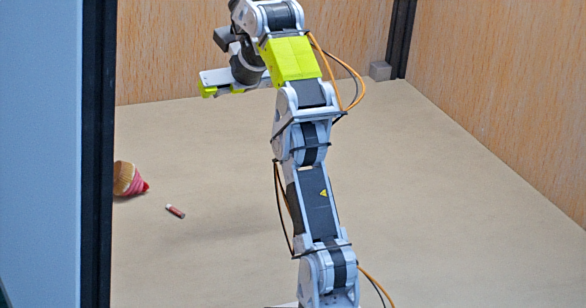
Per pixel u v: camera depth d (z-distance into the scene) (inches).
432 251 79.73
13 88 60.61
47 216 57.22
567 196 85.60
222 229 79.62
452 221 83.52
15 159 62.71
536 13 86.03
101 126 50.26
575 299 76.24
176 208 80.70
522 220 84.61
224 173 86.47
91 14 47.22
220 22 94.97
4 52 61.50
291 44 67.91
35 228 60.31
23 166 60.98
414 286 75.77
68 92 49.93
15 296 68.35
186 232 78.85
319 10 98.79
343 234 67.56
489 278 77.46
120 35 91.45
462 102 96.72
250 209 82.29
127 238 77.50
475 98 94.88
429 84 101.10
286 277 75.26
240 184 85.27
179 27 93.48
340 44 101.59
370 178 87.95
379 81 103.80
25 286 65.04
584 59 81.76
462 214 84.54
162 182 84.43
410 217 83.45
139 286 72.83
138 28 91.86
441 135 95.51
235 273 75.11
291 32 68.17
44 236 58.52
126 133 90.53
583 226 84.37
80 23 47.20
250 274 75.17
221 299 72.45
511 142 91.13
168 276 74.09
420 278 76.66
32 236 61.31
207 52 95.85
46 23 51.91
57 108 52.19
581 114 82.87
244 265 76.02
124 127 91.38
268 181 86.05
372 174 88.53
